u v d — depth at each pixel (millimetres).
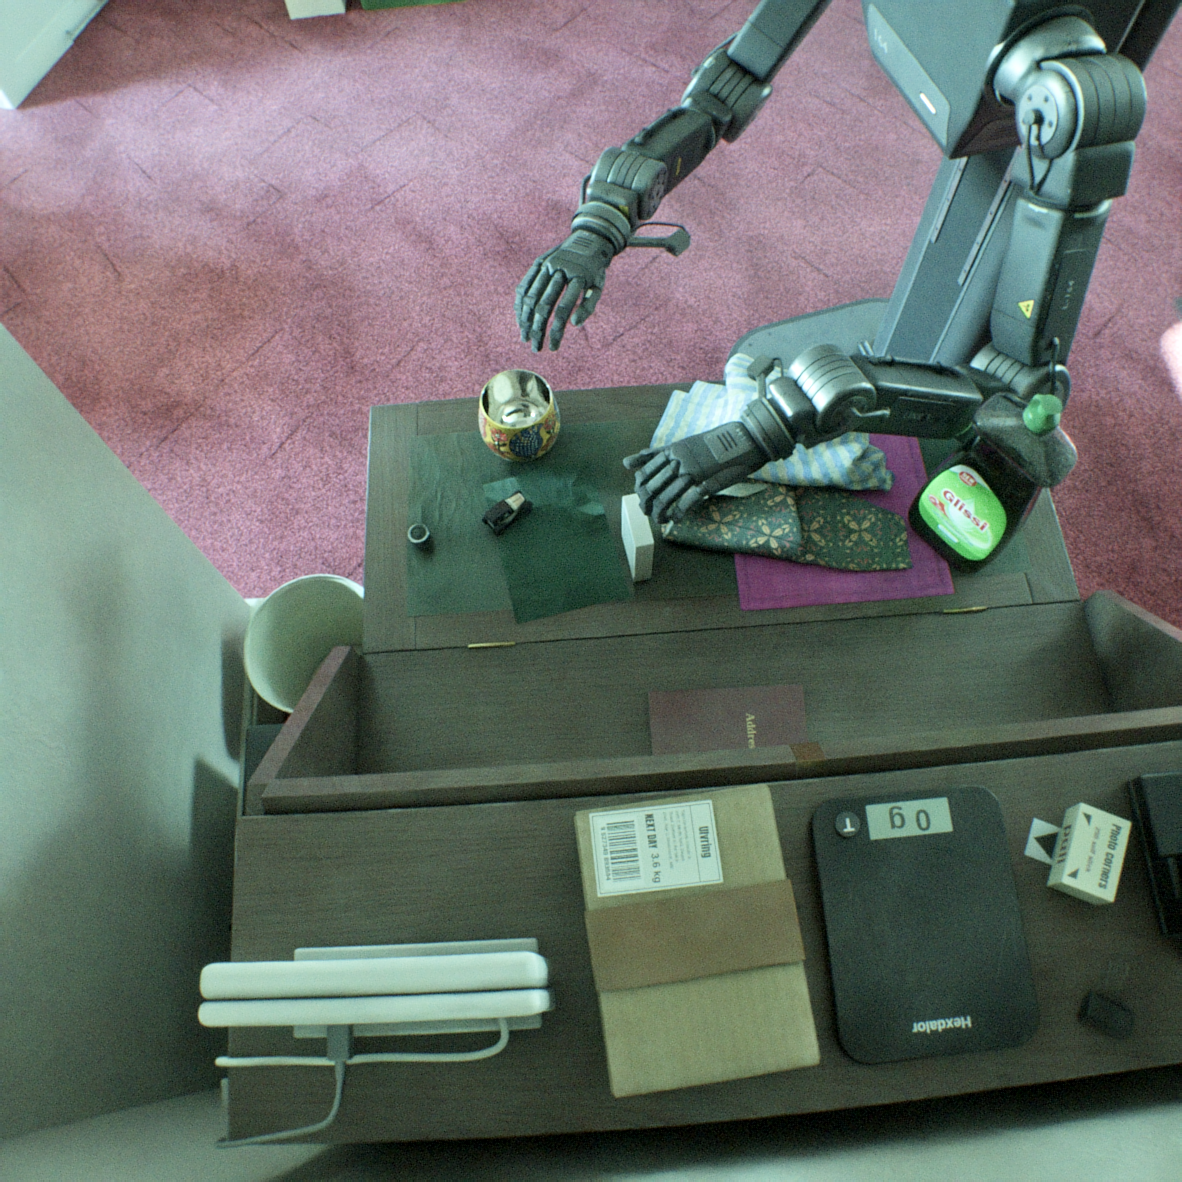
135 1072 1100
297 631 1679
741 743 967
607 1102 603
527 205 2256
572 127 2364
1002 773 683
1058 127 831
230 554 1902
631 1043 538
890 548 1059
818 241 2196
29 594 978
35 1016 911
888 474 1077
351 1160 699
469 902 656
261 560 1896
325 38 2544
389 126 2384
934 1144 590
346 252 2211
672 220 2227
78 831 1038
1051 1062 603
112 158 2379
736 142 2332
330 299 2155
